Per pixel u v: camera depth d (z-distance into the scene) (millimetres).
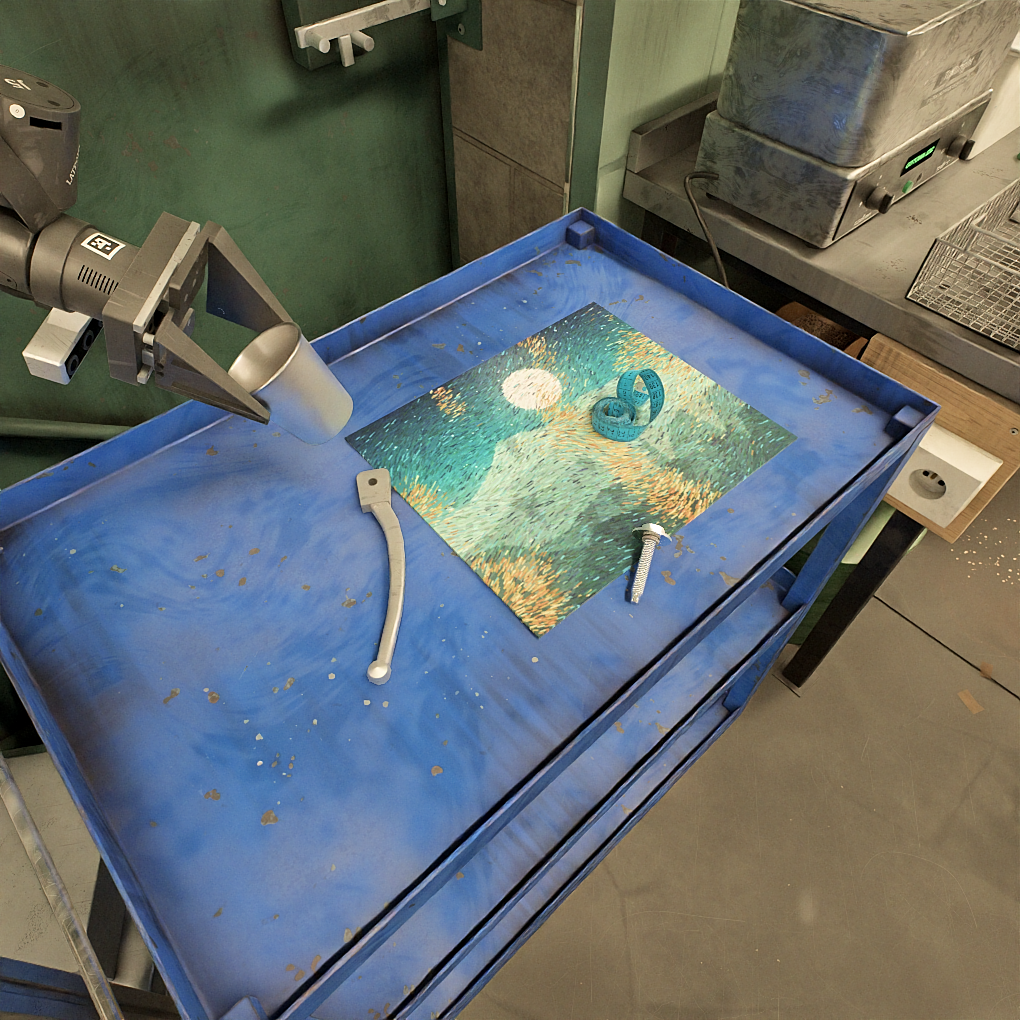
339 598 570
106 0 754
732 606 552
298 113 941
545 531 607
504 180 1027
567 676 531
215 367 495
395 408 702
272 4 848
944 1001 1087
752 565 592
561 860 1046
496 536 604
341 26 822
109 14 762
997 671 1409
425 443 669
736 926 1140
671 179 972
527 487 637
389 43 970
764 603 941
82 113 787
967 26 748
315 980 416
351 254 1134
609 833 1069
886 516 1227
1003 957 1122
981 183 965
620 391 679
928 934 1138
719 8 935
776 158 832
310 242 1068
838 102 752
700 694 863
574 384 720
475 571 583
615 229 840
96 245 474
